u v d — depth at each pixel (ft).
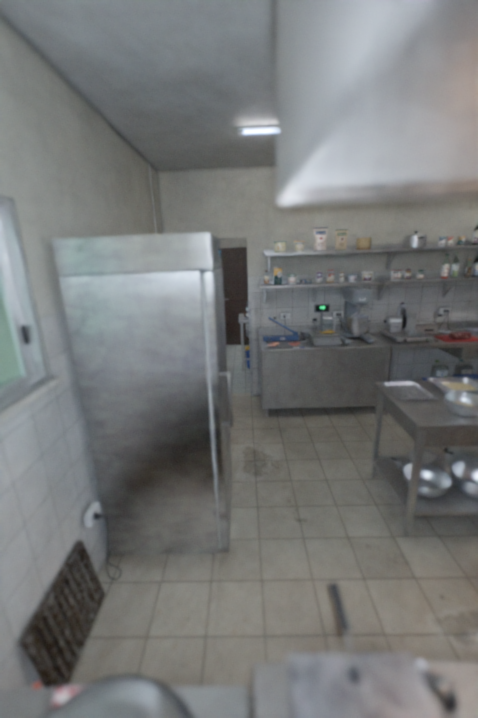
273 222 12.709
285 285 12.535
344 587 6.222
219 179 12.295
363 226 12.705
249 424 12.382
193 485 6.413
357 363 12.124
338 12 0.861
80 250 5.147
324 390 12.385
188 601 6.076
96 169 7.134
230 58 5.508
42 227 5.139
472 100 2.351
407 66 2.298
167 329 5.501
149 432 6.081
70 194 6.014
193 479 6.372
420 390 7.941
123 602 6.102
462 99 2.351
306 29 1.258
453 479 7.629
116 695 2.396
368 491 8.690
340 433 11.529
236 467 9.885
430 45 2.262
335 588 2.804
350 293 11.995
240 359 20.240
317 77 1.108
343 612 2.624
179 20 4.585
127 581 6.498
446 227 12.673
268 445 10.966
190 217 12.698
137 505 6.573
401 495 7.576
